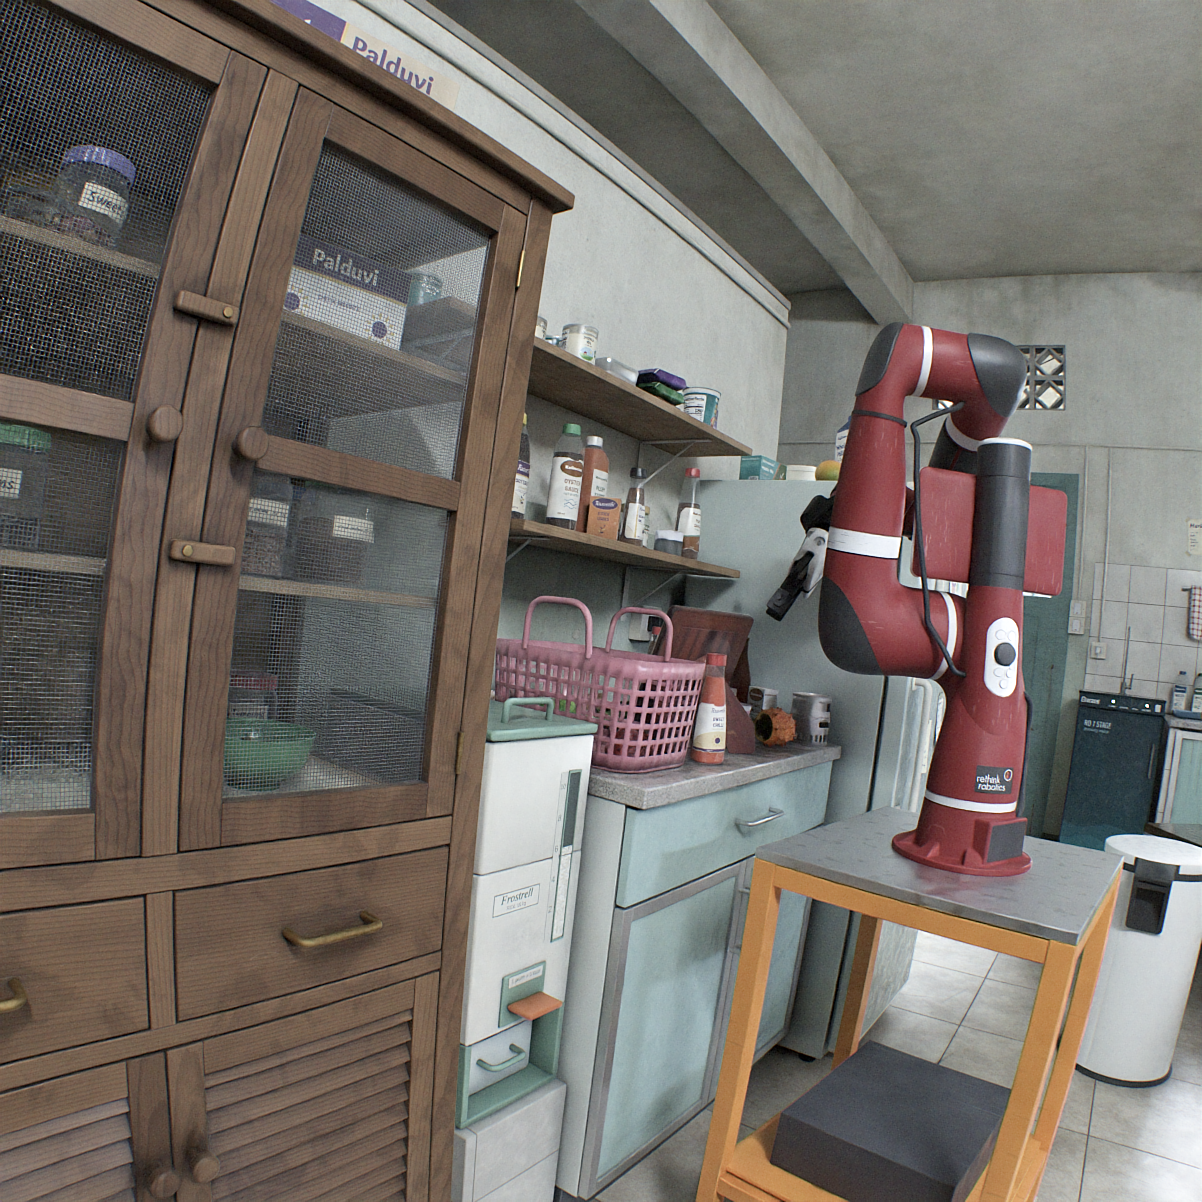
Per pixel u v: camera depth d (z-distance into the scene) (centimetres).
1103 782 328.4
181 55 49.4
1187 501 356.5
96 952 51.4
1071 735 386.1
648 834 112.1
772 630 186.8
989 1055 175.8
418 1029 80.1
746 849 139.8
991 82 255.5
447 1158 84.5
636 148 352.6
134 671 54.1
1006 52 236.1
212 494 58.3
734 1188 100.4
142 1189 53.2
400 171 69.0
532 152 149.3
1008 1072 166.7
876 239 394.2
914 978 225.5
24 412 45.4
